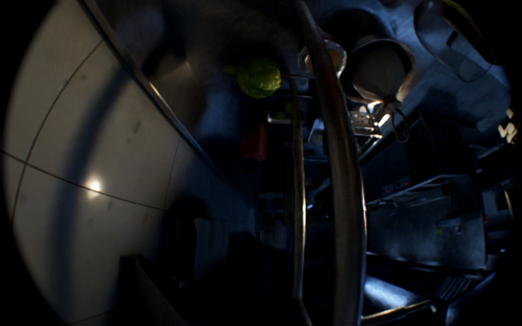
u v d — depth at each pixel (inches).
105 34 5.68
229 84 17.41
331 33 10.88
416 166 61.41
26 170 2.71
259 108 21.19
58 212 4.16
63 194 4.58
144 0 6.61
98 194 6.85
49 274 2.77
